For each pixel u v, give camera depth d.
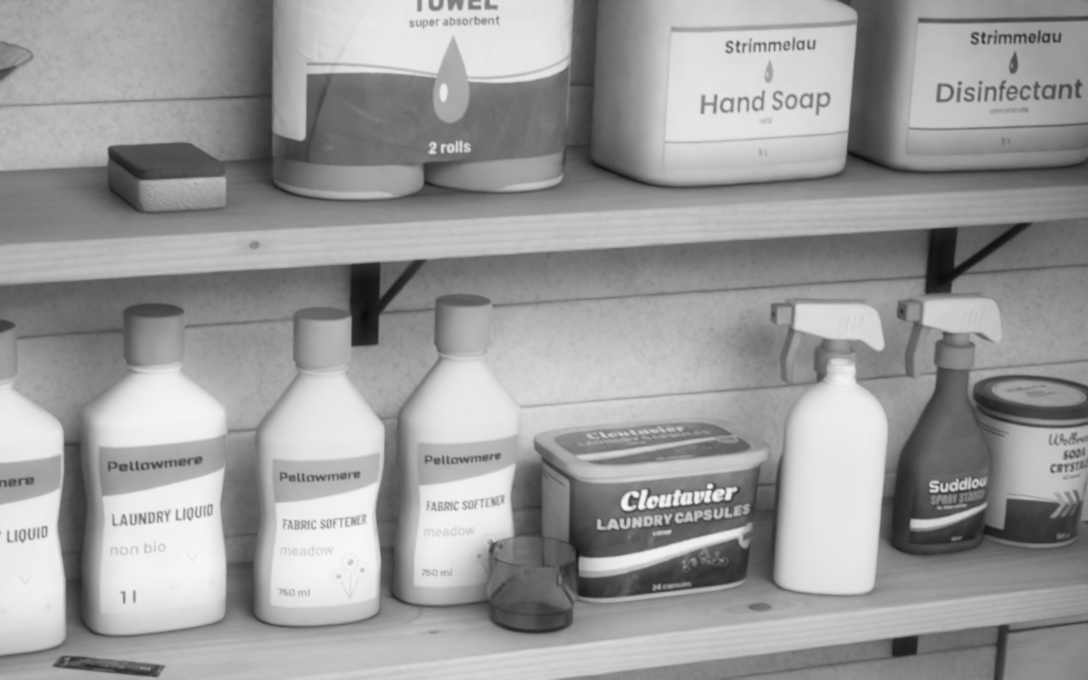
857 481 2.021
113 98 1.949
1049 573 2.117
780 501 2.049
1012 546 2.180
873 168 2.022
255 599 1.967
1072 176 2.010
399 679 1.894
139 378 1.891
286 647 1.920
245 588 2.038
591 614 2.001
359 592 1.962
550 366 2.149
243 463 2.077
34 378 1.993
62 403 2.007
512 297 2.118
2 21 1.903
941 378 2.126
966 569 2.122
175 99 1.974
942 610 2.050
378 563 1.972
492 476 1.988
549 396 2.157
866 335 2.086
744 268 2.187
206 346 2.036
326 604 1.954
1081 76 2.018
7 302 1.968
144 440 1.887
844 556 2.040
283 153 1.864
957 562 2.138
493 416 1.973
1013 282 2.287
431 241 1.798
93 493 1.904
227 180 1.915
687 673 2.289
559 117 1.899
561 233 1.832
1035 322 2.308
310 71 1.828
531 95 1.873
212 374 2.044
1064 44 2.003
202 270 1.745
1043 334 2.315
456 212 1.825
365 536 1.954
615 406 2.182
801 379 2.239
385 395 2.103
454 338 1.953
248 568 2.082
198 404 1.902
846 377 2.010
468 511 1.990
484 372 1.971
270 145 2.005
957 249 2.256
